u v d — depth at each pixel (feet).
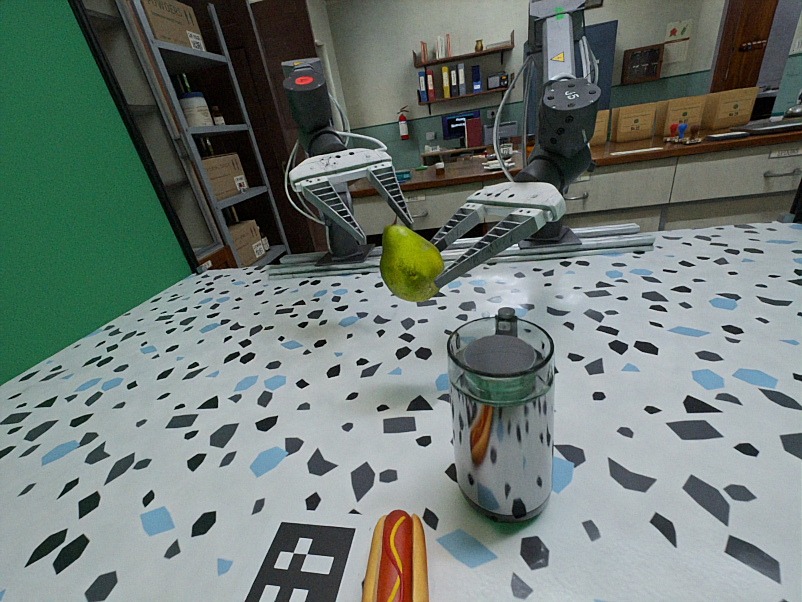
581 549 0.895
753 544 0.852
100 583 0.994
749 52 12.655
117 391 1.846
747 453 1.054
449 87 14.692
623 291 1.997
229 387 1.733
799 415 1.141
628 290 1.999
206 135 6.213
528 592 0.833
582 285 2.130
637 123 5.409
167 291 3.159
